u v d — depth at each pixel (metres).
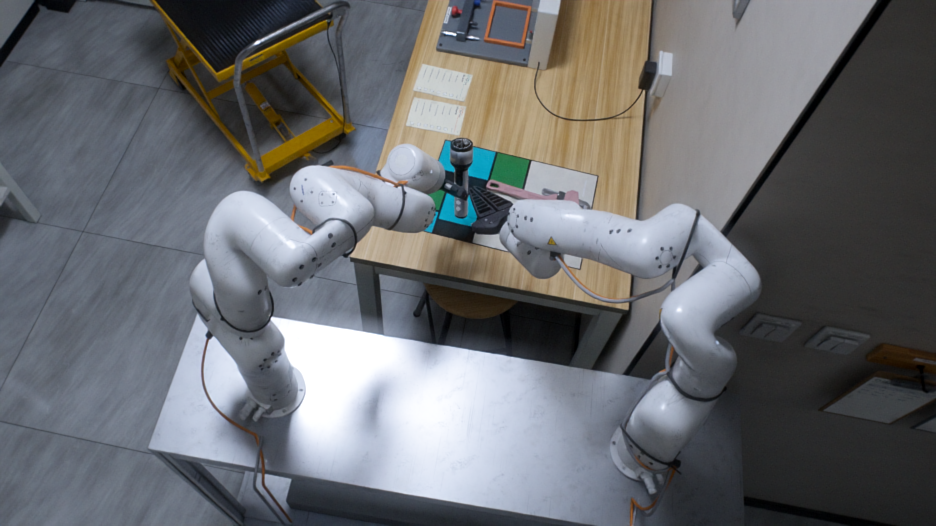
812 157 0.992
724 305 1.062
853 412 1.580
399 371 1.603
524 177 1.916
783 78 1.029
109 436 2.404
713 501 1.502
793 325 1.363
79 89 3.129
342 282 2.742
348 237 1.120
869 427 1.725
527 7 2.199
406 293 2.736
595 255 1.194
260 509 2.176
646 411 1.170
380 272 1.833
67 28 3.302
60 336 2.567
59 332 2.574
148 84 3.165
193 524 2.285
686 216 1.119
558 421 1.568
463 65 2.104
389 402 1.566
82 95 3.113
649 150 1.944
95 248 2.750
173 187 2.907
